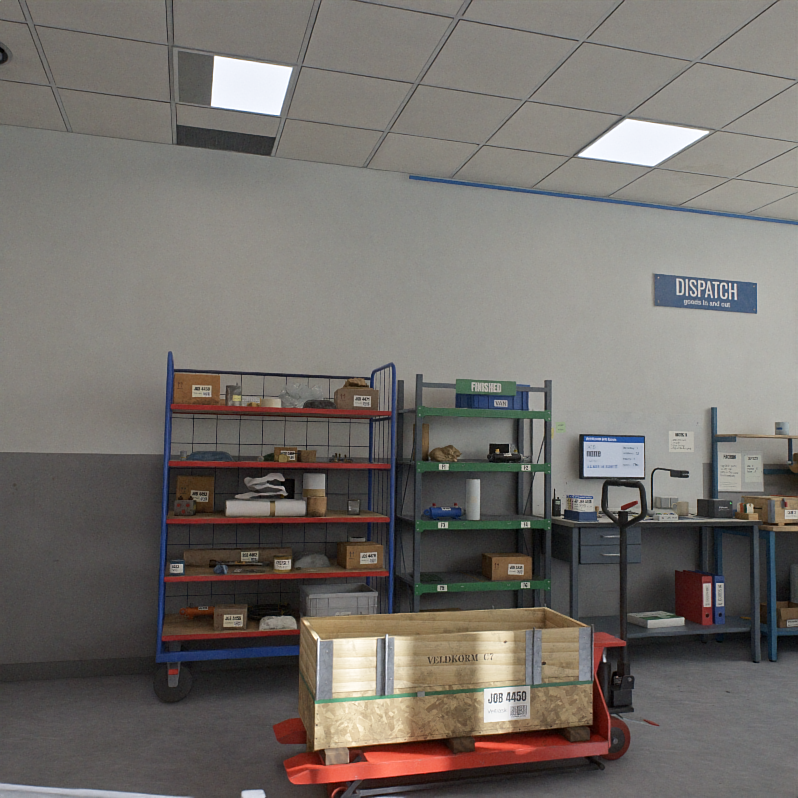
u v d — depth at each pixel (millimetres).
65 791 2882
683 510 5188
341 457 4505
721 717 3829
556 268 5295
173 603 4471
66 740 3383
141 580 4431
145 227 4562
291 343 4757
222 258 4674
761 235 5787
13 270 4349
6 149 4379
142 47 3513
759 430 5671
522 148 4602
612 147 4544
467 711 2963
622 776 3102
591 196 5406
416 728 2904
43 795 2845
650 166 4828
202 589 4521
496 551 5042
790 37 3336
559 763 3222
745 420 5642
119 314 4490
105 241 4495
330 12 3206
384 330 4927
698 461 5473
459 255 5103
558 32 3327
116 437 4443
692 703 4040
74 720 3633
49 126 4394
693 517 5077
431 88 3857
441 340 5030
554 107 4044
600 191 5316
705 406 5555
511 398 4718
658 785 3023
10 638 4227
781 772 3169
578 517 4614
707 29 3286
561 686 3077
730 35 3334
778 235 5830
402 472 4852
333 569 4225
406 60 3588
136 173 4567
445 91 3886
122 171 4546
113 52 3561
